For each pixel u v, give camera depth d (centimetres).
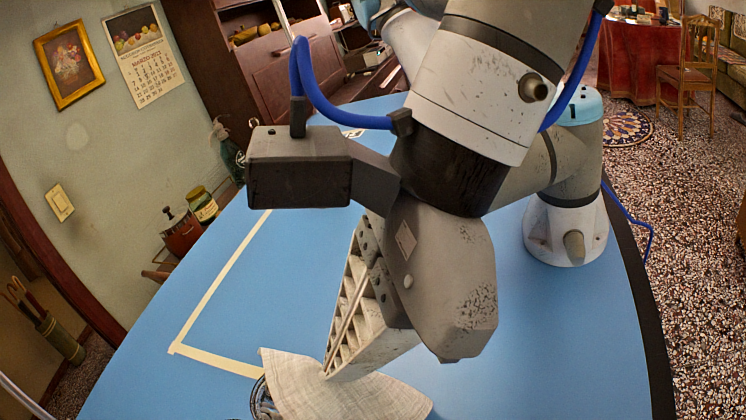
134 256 104.2
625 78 225.2
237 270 60.2
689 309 90.9
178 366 43.7
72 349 165.8
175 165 125.4
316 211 68.4
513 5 10.6
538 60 11.4
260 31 151.9
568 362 28.9
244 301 52.5
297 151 13.0
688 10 270.2
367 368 20.6
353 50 262.5
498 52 11.5
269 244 64.0
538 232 40.7
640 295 31.1
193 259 68.6
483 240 14.1
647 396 21.7
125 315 96.5
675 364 78.6
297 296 50.1
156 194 115.9
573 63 348.9
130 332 53.6
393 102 110.7
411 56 33.8
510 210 51.0
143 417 36.1
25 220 62.5
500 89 12.0
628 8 211.6
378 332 16.3
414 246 14.5
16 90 56.2
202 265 65.4
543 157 30.4
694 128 175.4
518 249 44.1
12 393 24.1
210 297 55.8
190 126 133.0
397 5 33.1
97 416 36.6
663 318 95.0
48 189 72.0
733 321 73.8
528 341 32.8
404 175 15.0
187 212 102.2
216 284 58.5
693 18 116.3
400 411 25.1
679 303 95.5
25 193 63.4
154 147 115.2
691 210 126.0
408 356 36.5
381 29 35.7
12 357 121.4
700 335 80.1
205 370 42.0
